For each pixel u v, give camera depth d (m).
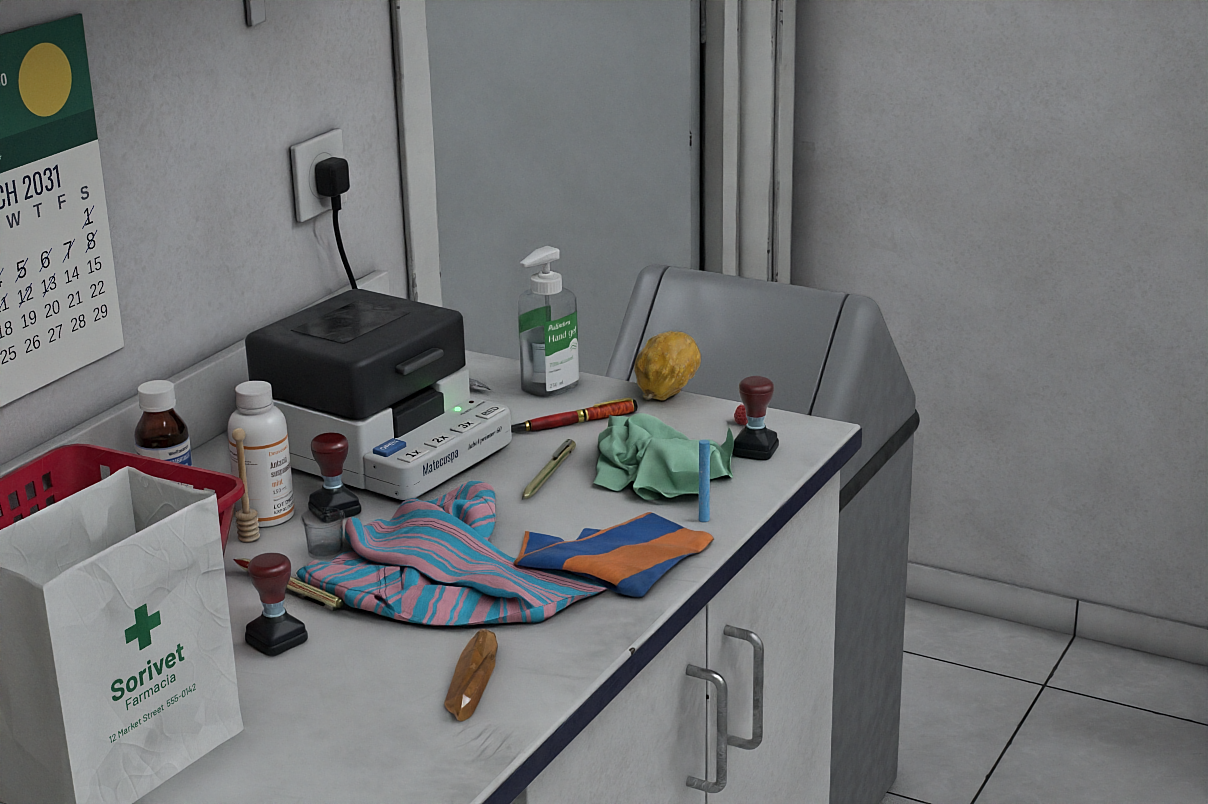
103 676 1.323
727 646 1.795
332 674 1.528
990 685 3.179
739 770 1.881
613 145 3.260
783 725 1.973
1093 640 3.307
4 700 1.334
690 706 1.739
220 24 1.886
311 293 2.098
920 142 3.141
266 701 1.493
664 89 3.174
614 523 1.766
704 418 1.985
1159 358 3.075
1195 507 3.137
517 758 1.413
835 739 2.607
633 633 1.579
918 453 3.351
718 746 1.728
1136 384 3.110
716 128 3.200
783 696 1.958
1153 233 3.006
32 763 1.341
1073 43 2.960
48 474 1.755
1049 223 3.083
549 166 3.338
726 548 1.715
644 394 2.047
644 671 1.633
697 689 1.747
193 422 1.928
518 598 1.613
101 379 1.822
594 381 2.083
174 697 1.388
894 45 3.102
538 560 1.669
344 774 1.398
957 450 3.311
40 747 1.329
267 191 1.998
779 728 1.964
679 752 1.735
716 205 3.253
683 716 1.728
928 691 3.165
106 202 1.786
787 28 3.113
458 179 3.443
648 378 2.007
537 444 1.932
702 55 3.179
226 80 1.908
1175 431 3.106
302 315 1.901
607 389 2.062
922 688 3.174
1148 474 3.156
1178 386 3.077
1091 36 2.943
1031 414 3.219
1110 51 2.937
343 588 1.617
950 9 3.035
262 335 1.852
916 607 3.426
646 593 1.641
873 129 3.172
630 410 1.993
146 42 1.796
